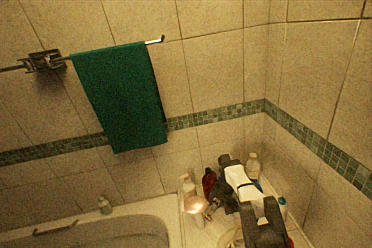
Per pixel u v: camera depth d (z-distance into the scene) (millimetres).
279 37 645
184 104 800
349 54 408
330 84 474
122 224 1009
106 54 593
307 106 575
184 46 686
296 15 543
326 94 493
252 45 720
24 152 800
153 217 959
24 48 615
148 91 664
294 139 680
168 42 671
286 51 622
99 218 984
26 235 965
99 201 942
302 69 564
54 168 862
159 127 745
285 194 836
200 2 625
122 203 1042
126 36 642
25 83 668
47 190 919
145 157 908
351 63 408
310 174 629
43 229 977
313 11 480
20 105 702
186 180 900
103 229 1014
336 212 544
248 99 834
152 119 719
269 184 975
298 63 576
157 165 944
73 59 586
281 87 695
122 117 709
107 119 698
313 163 602
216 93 797
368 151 410
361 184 444
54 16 585
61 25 599
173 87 756
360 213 463
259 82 801
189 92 777
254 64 758
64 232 987
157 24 638
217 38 689
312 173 618
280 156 810
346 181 486
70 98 718
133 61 614
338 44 429
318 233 651
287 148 740
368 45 366
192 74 741
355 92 412
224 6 641
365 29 366
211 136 905
